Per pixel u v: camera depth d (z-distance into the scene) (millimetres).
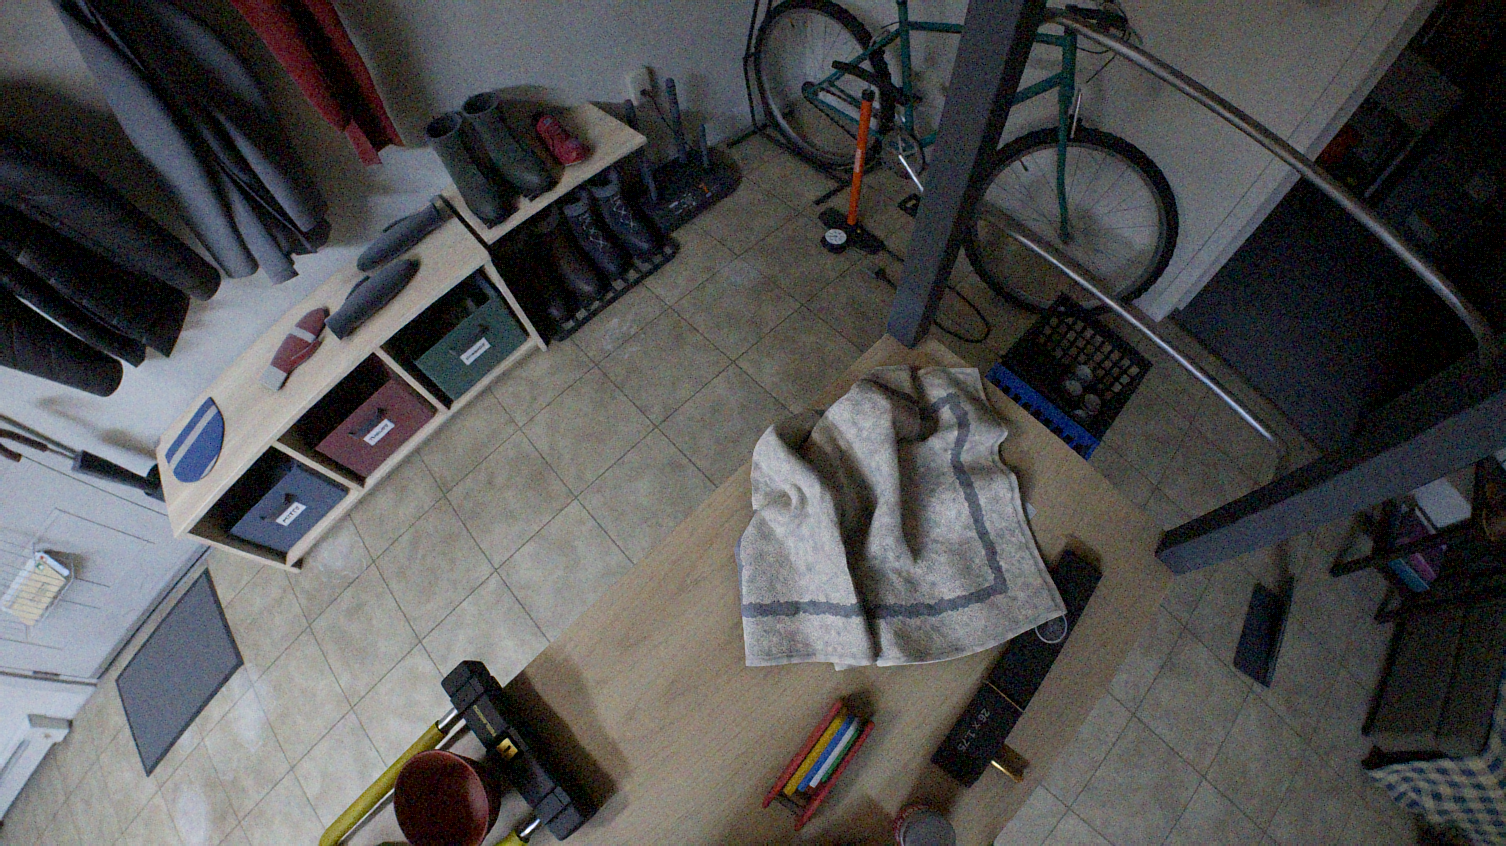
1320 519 303
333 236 1176
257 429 1025
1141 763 1174
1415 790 986
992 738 405
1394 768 997
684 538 485
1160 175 1220
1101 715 1232
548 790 363
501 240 1565
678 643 446
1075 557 469
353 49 837
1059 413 1289
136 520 1050
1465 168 1620
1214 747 1178
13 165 384
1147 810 1121
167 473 966
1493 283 1872
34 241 489
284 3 655
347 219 1181
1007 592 462
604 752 406
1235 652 1286
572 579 1365
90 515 910
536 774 368
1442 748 838
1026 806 1144
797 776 381
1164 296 1664
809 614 451
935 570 470
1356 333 1805
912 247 457
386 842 355
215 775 1040
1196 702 1233
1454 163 1656
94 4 378
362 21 881
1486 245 1742
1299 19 828
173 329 828
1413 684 1044
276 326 1153
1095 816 1124
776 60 1975
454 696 389
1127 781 1157
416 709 1197
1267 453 1551
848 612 425
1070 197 1704
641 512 1446
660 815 386
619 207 1698
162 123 582
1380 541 1249
